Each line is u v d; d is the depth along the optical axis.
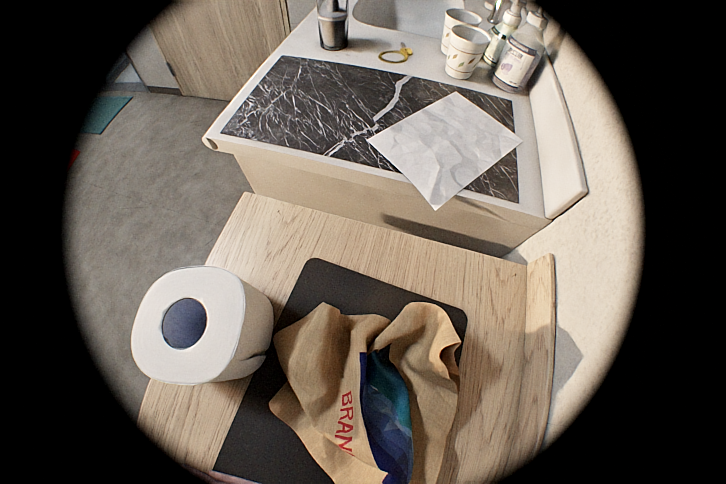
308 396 0.230
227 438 0.248
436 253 0.354
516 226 0.359
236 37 1.183
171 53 1.341
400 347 0.282
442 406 0.250
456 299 0.326
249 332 0.237
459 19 0.466
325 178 0.393
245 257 0.348
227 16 1.085
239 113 0.403
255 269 0.340
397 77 0.450
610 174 0.231
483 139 0.383
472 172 0.353
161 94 1.679
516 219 0.345
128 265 1.104
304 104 0.412
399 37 0.525
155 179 1.328
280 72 0.455
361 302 0.320
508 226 0.365
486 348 0.299
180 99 1.642
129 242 1.157
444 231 0.430
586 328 0.219
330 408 0.235
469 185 0.343
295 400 0.256
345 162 0.360
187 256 1.132
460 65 0.429
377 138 0.379
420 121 0.397
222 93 1.556
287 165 0.391
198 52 1.307
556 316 0.270
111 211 1.235
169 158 1.396
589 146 0.274
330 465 0.232
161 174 1.344
